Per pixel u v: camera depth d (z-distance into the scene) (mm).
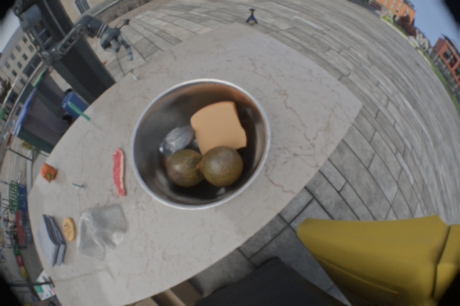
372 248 176
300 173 324
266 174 328
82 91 578
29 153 1125
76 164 356
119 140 379
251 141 312
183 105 325
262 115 239
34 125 729
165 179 288
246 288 478
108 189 323
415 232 87
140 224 291
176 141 277
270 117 383
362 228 251
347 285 293
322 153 339
